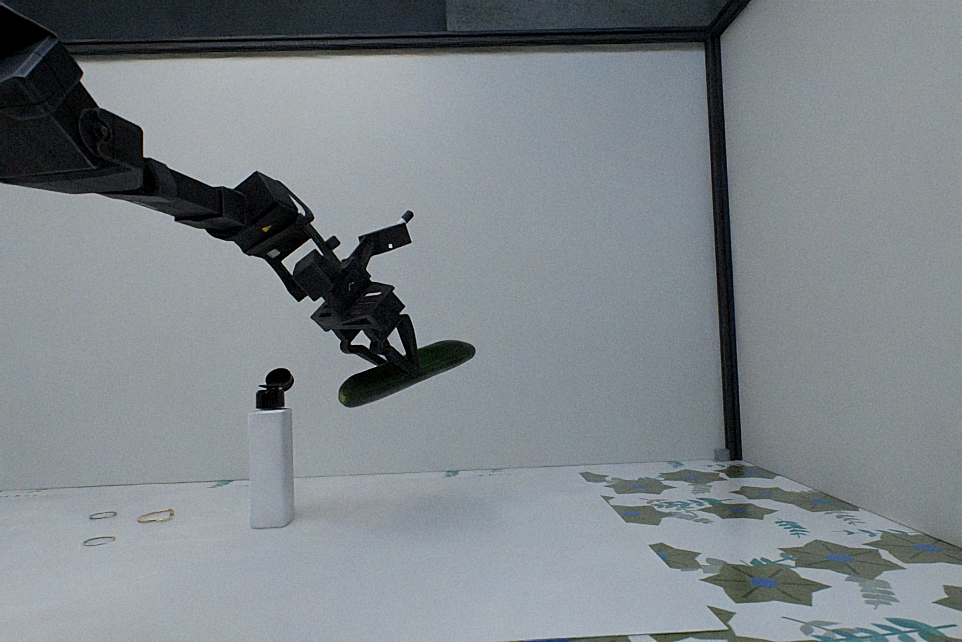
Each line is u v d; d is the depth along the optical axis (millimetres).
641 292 1089
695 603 500
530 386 1077
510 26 1474
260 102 1081
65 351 1054
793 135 872
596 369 1081
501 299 1081
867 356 732
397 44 1076
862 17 719
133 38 1058
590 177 1095
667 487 893
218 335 1063
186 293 1064
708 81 1101
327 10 1807
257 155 1077
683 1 1481
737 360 1070
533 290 1083
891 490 699
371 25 1807
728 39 1061
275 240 621
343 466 1061
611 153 1098
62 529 785
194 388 1058
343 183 1080
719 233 1078
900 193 669
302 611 512
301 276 659
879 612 475
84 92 367
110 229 1064
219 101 1079
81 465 1047
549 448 1073
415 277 1078
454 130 1090
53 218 1062
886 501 708
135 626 496
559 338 1081
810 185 835
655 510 777
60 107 350
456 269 1080
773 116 923
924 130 632
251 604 530
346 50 1090
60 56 346
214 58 1082
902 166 664
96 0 1800
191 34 1799
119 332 1058
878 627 451
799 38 849
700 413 1084
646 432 1080
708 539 659
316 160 1080
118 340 1057
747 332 1030
